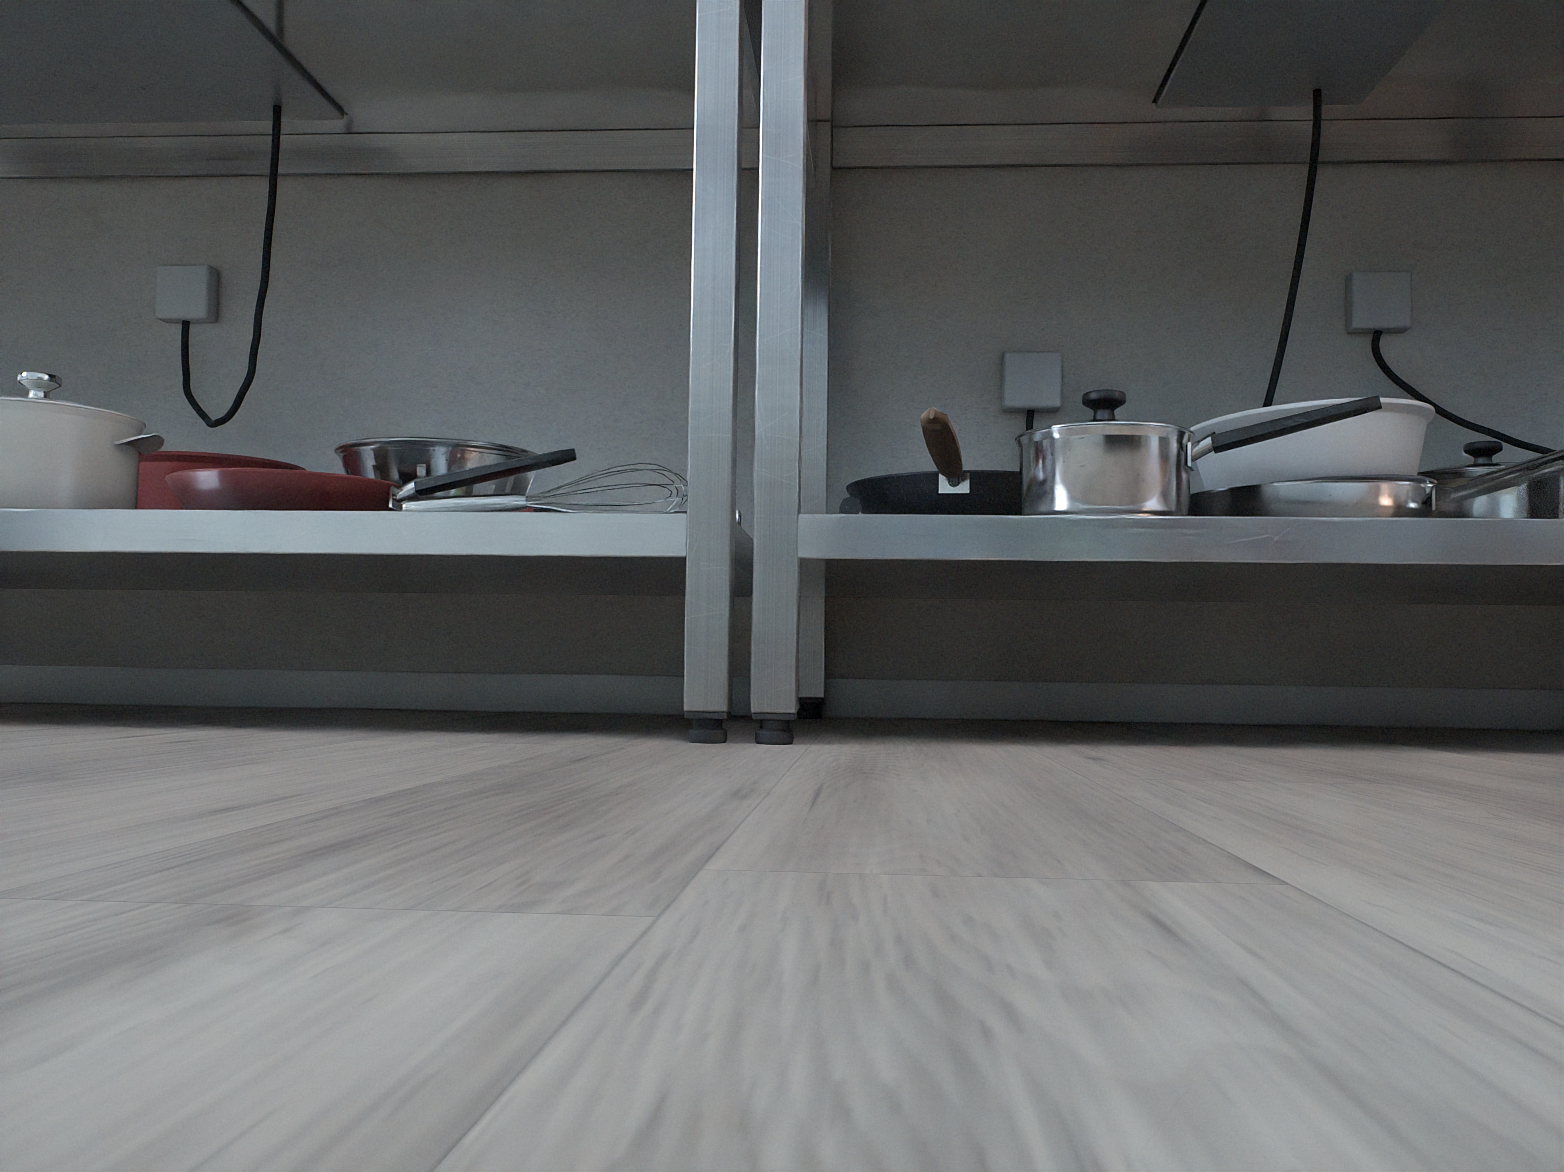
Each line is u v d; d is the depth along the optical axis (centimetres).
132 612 195.6
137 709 178.7
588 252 194.0
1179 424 186.6
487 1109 20.5
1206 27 154.5
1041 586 153.3
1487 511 149.4
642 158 188.4
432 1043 24.0
